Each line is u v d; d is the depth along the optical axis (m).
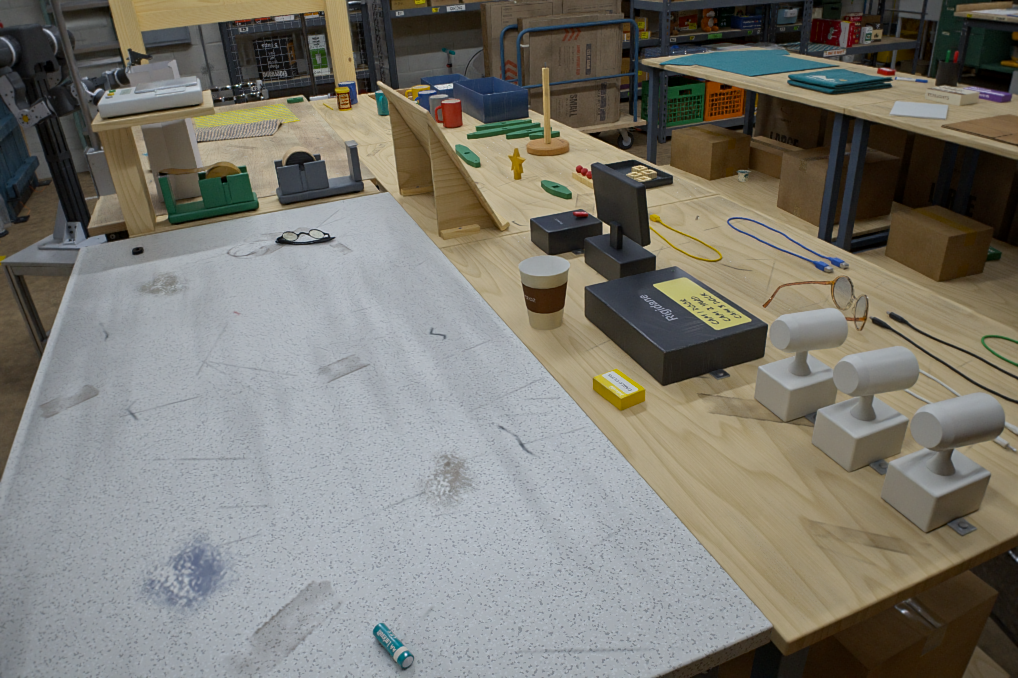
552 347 1.222
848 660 1.079
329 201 1.863
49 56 2.419
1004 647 1.502
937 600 1.141
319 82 5.545
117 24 2.948
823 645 1.126
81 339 1.259
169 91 1.599
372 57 5.176
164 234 1.716
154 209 1.895
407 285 1.376
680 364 1.093
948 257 2.583
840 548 0.795
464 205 1.687
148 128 1.856
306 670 0.653
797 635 0.701
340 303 1.324
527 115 2.745
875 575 0.758
